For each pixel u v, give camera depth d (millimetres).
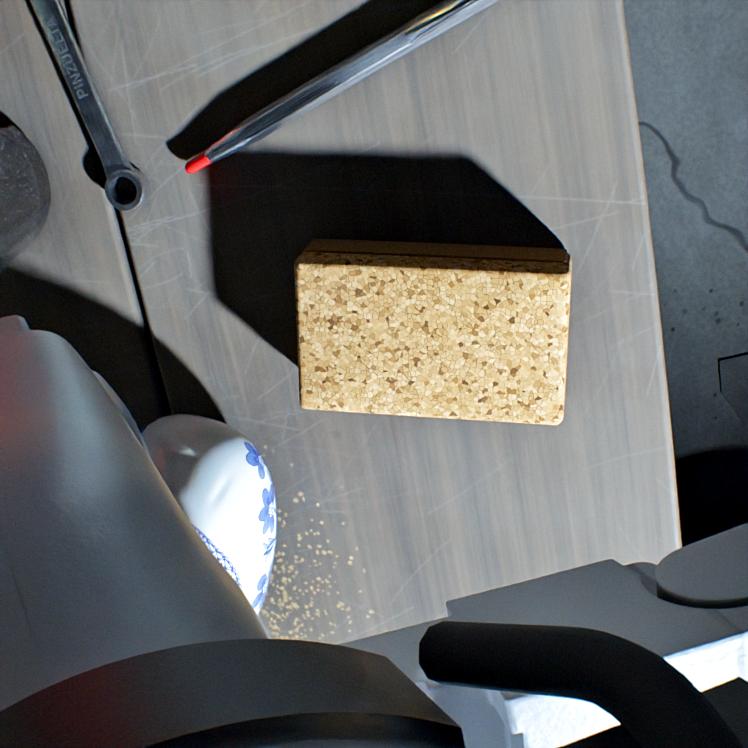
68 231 458
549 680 65
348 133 423
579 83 402
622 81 399
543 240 426
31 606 86
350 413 467
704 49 1184
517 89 406
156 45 422
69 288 468
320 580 501
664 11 1176
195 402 478
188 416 450
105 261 460
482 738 102
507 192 421
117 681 70
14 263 468
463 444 464
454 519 477
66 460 101
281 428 475
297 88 415
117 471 101
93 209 452
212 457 435
